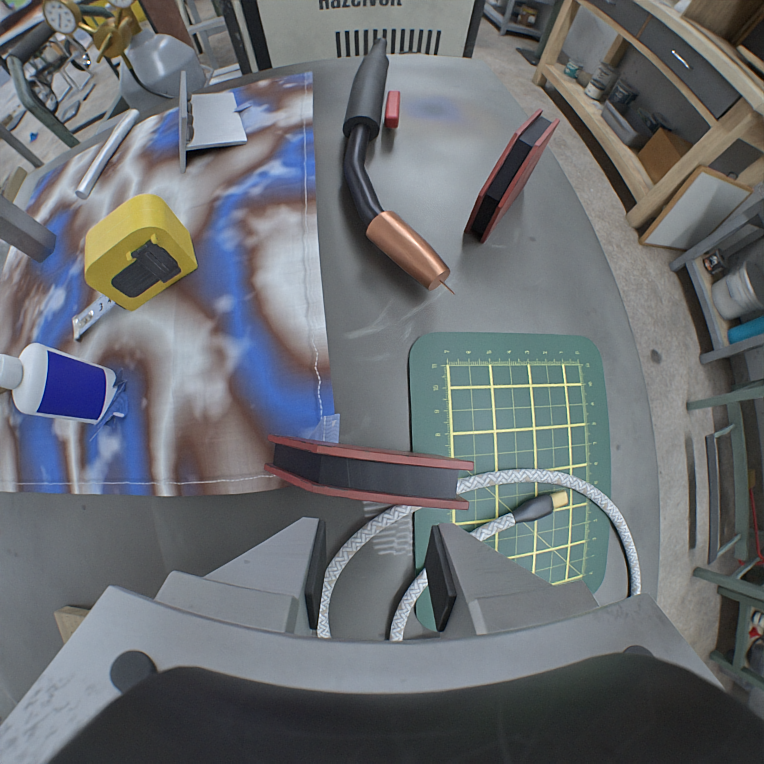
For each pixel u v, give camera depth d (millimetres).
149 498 166
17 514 151
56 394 117
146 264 156
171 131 225
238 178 209
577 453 178
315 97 234
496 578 66
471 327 193
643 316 1156
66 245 198
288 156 214
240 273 193
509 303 197
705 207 908
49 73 1216
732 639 852
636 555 162
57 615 125
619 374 192
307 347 186
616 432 185
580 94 1222
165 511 166
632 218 1214
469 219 190
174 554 161
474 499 172
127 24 219
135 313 186
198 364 182
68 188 213
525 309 197
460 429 179
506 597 55
